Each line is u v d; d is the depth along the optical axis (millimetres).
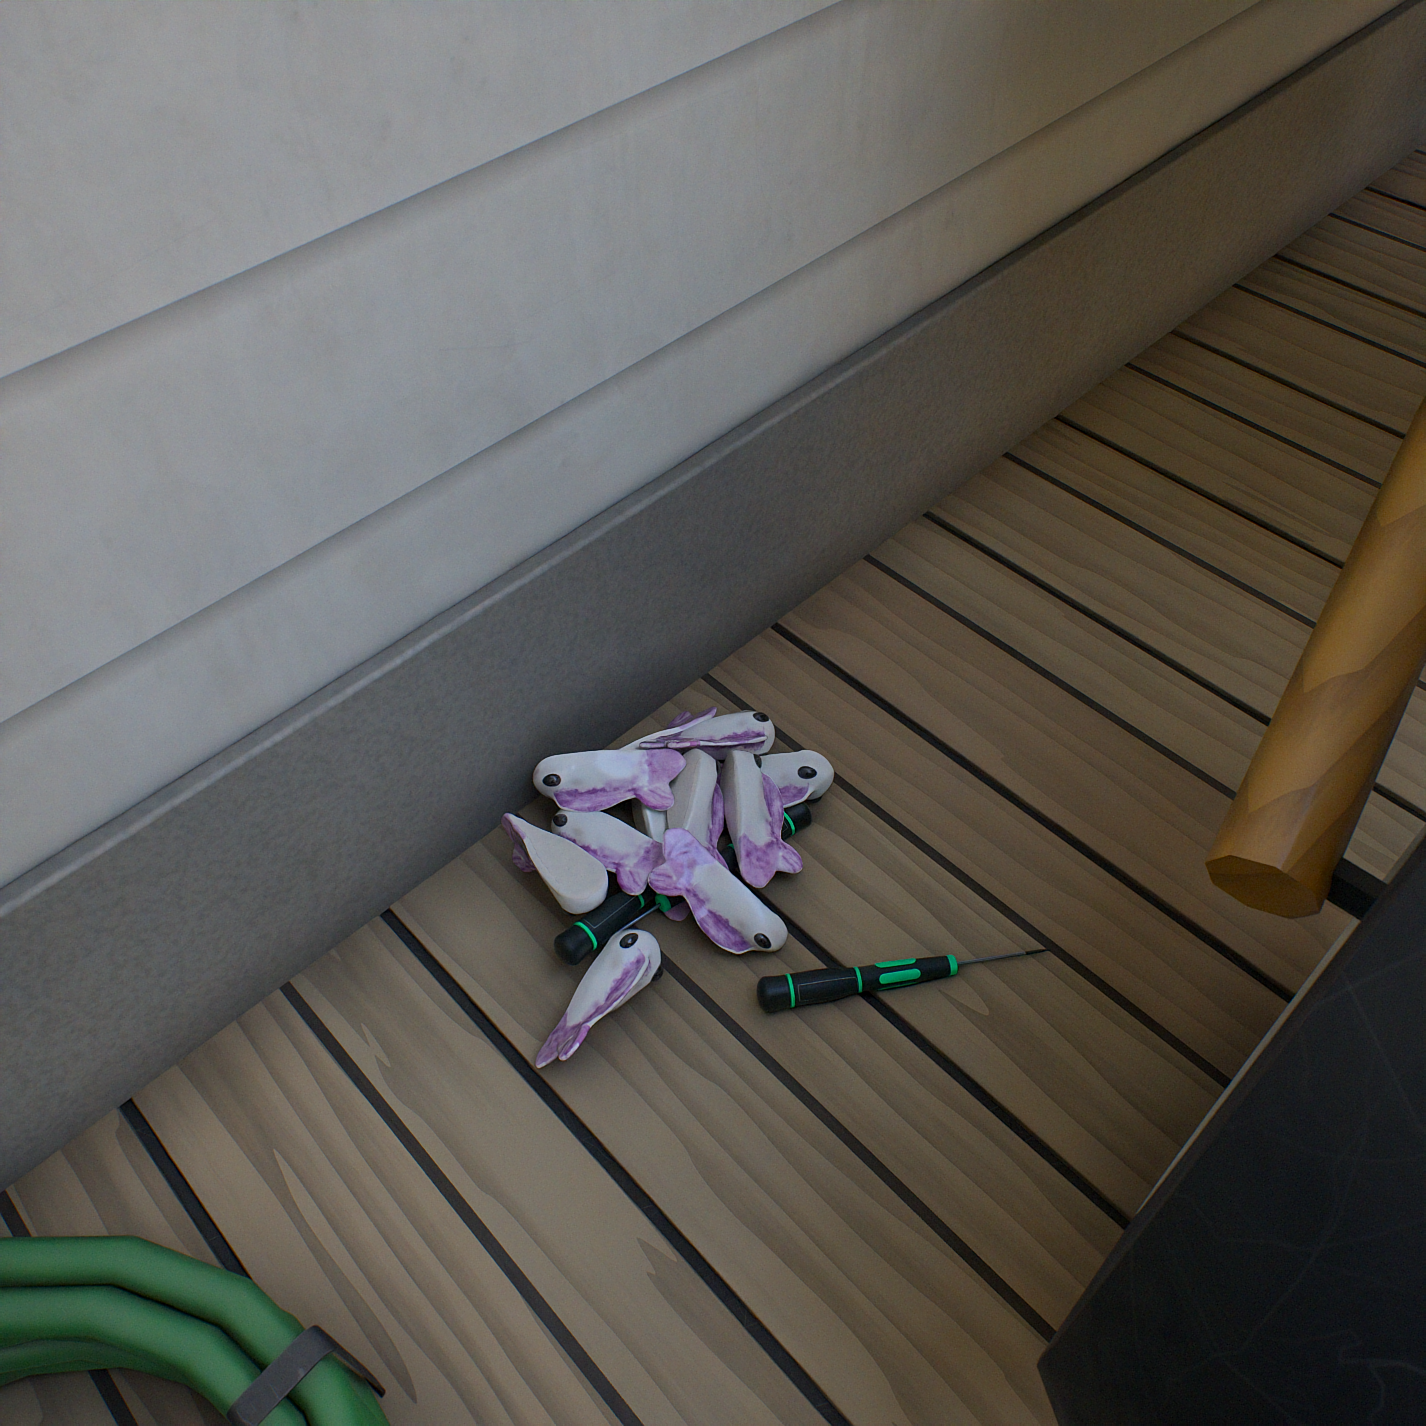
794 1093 574
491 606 565
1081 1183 548
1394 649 429
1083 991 602
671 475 616
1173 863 646
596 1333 512
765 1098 572
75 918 494
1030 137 683
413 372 474
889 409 717
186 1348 440
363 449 478
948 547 802
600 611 627
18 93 331
